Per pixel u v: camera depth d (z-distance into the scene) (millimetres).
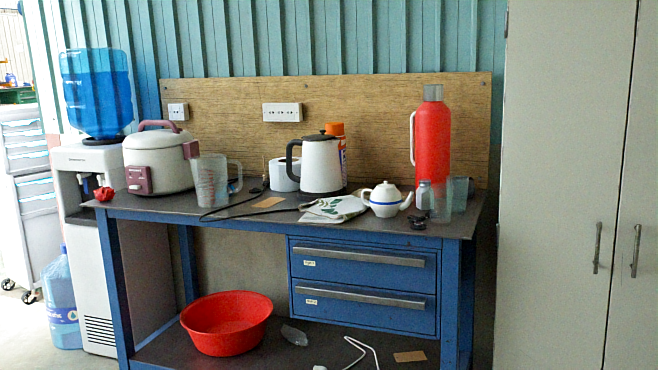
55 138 2683
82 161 2183
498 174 1947
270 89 2143
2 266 3594
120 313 2058
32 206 2959
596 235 1439
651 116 1361
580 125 1424
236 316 2356
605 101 1390
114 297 2046
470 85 1865
